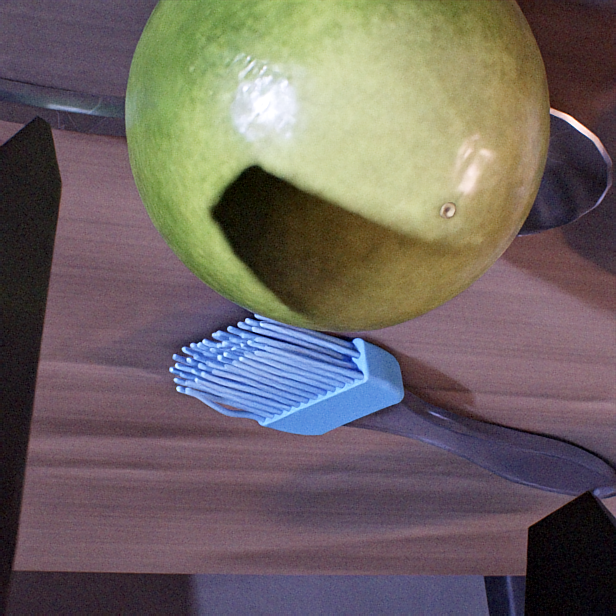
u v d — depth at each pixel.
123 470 0.370
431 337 0.315
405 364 0.327
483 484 0.413
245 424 0.349
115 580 0.865
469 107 0.161
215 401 0.306
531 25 0.215
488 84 0.163
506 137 0.166
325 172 0.159
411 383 0.337
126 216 0.253
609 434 0.386
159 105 0.167
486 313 0.307
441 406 0.353
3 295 0.090
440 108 0.159
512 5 0.172
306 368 0.296
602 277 0.297
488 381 0.342
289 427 0.324
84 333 0.294
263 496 0.400
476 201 0.166
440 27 0.160
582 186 0.237
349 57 0.157
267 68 0.158
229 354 0.292
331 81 0.157
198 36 0.163
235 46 0.160
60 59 0.209
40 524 0.402
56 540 0.417
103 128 0.204
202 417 0.342
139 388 0.323
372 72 0.157
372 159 0.158
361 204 0.161
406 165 0.160
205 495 0.394
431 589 0.952
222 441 0.358
